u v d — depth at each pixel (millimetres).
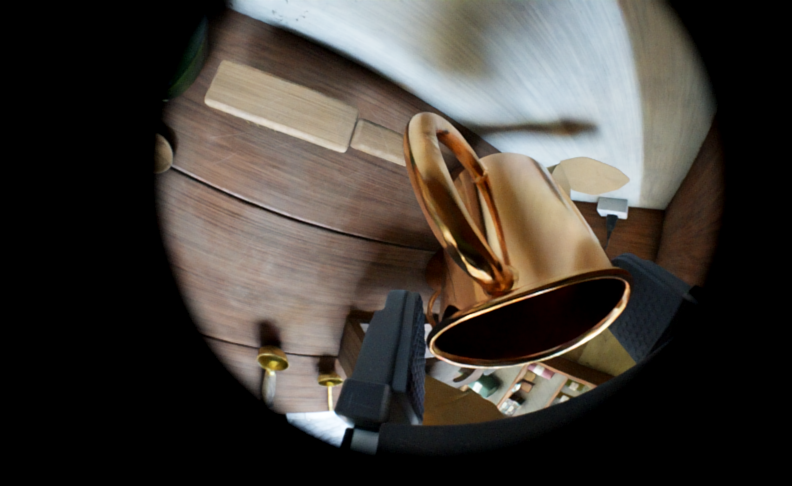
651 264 56
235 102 109
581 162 191
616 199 406
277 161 184
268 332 159
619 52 97
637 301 52
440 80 229
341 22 154
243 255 155
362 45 189
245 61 142
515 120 265
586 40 106
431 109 300
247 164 161
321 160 216
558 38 117
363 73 236
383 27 158
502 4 107
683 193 180
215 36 107
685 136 119
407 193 285
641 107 132
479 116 288
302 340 188
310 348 192
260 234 171
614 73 119
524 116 247
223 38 115
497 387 1043
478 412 118
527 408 817
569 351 898
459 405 128
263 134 171
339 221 231
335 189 227
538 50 138
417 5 127
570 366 779
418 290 302
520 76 179
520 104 225
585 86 152
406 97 275
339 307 227
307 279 204
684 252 133
